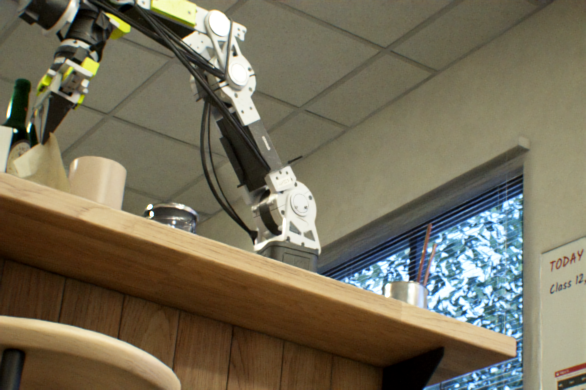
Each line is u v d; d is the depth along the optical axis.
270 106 5.431
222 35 2.020
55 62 1.841
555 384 3.950
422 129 5.058
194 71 1.900
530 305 4.183
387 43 4.918
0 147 1.787
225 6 4.775
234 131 1.997
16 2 4.840
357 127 5.502
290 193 2.027
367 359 2.132
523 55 4.632
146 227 1.760
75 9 1.856
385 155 5.237
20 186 1.674
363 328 1.997
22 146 1.843
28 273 1.860
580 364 3.883
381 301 1.951
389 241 5.083
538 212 4.292
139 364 1.277
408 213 4.962
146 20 1.911
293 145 5.735
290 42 4.965
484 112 4.732
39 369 1.283
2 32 5.041
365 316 1.948
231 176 6.068
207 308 1.970
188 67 1.898
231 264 1.819
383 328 1.990
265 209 2.030
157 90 5.383
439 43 4.890
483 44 4.859
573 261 4.052
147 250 1.779
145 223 1.762
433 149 4.948
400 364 2.126
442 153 4.887
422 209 4.888
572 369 3.906
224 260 1.815
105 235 1.742
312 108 5.419
